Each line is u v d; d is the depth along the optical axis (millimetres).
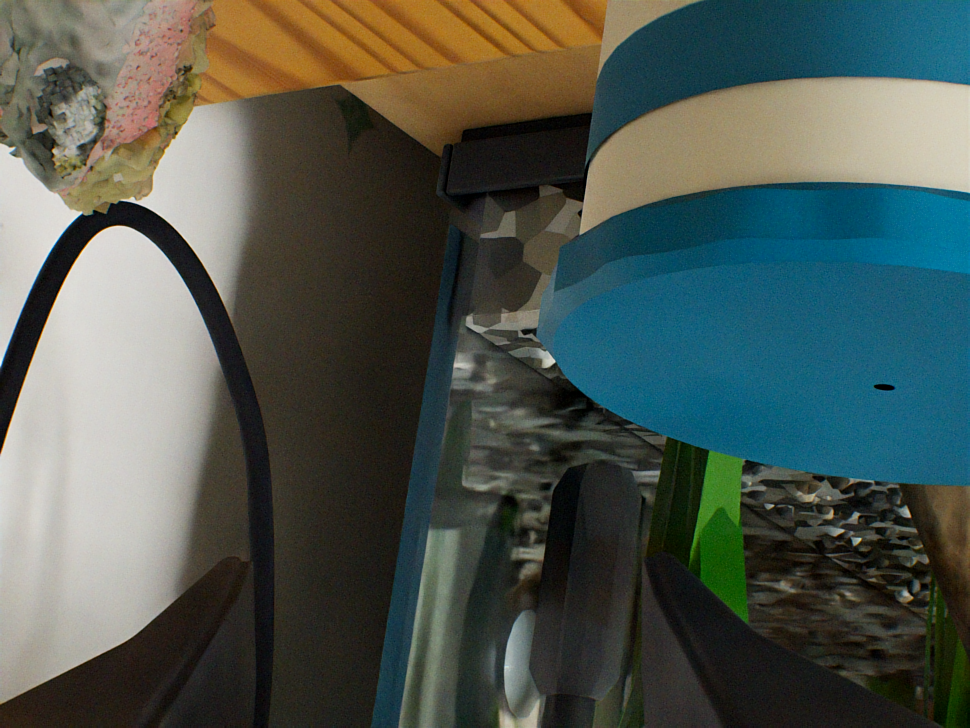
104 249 594
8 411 478
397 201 703
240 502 634
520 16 351
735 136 205
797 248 196
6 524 560
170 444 611
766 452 250
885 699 170
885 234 193
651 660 204
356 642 673
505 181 576
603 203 218
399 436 697
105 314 593
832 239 195
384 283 695
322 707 658
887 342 212
